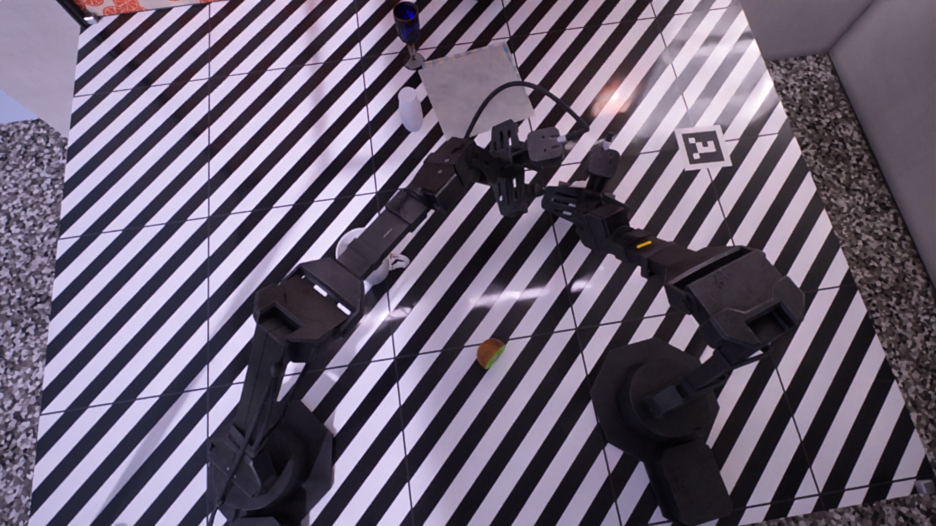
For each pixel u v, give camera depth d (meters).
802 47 1.960
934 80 1.610
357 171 1.068
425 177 0.714
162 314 0.976
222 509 0.859
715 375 0.621
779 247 1.006
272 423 0.902
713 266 0.576
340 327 0.629
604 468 0.882
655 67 1.143
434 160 0.732
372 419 0.911
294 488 0.844
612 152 0.863
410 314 0.971
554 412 0.912
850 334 0.950
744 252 0.578
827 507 0.859
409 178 1.062
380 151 1.083
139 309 0.979
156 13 1.206
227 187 1.059
